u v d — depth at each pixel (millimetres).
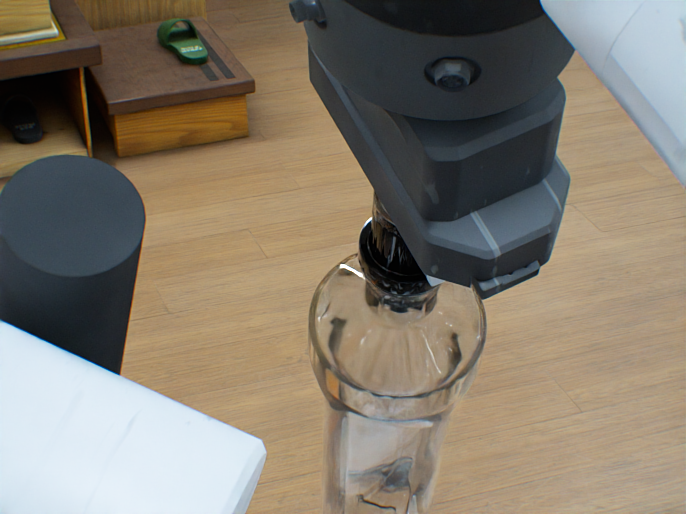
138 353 2811
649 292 2950
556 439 2514
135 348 2827
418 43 427
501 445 2505
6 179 3547
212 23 4517
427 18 417
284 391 2678
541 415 2580
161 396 340
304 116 3823
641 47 321
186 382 2715
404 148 493
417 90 447
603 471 2427
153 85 3628
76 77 3586
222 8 4644
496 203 509
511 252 504
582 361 2731
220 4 4681
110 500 310
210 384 2707
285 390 2681
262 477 2448
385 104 458
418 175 490
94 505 310
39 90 3966
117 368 390
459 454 2487
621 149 3576
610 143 3609
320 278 3050
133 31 4001
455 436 2534
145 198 3420
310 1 446
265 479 2443
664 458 2450
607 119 3744
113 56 3829
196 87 3604
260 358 2781
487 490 2395
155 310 2955
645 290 2958
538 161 499
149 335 2869
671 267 3039
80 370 333
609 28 327
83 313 352
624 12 322
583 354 2753
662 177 3427
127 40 3937
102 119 3859
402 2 414
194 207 3368
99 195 353
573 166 3496
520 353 2765
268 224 3278
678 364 2708
